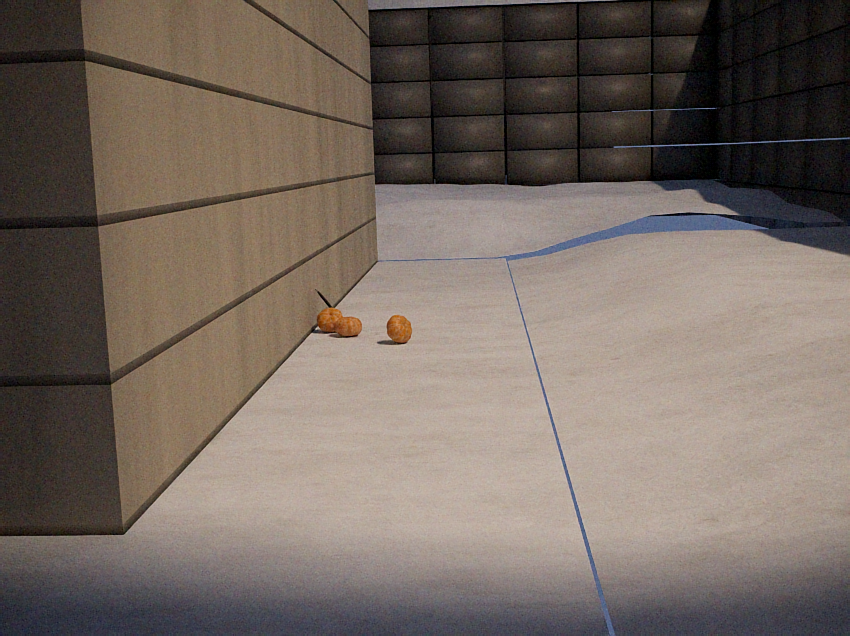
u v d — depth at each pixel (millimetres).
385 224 4091
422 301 2737
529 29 5737
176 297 1279
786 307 1840
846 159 3728
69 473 1063
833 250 2766
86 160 1010
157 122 1218
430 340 2153
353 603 890
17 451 1062
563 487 1181
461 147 5858
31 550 1035
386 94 5830
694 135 5787
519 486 1189
